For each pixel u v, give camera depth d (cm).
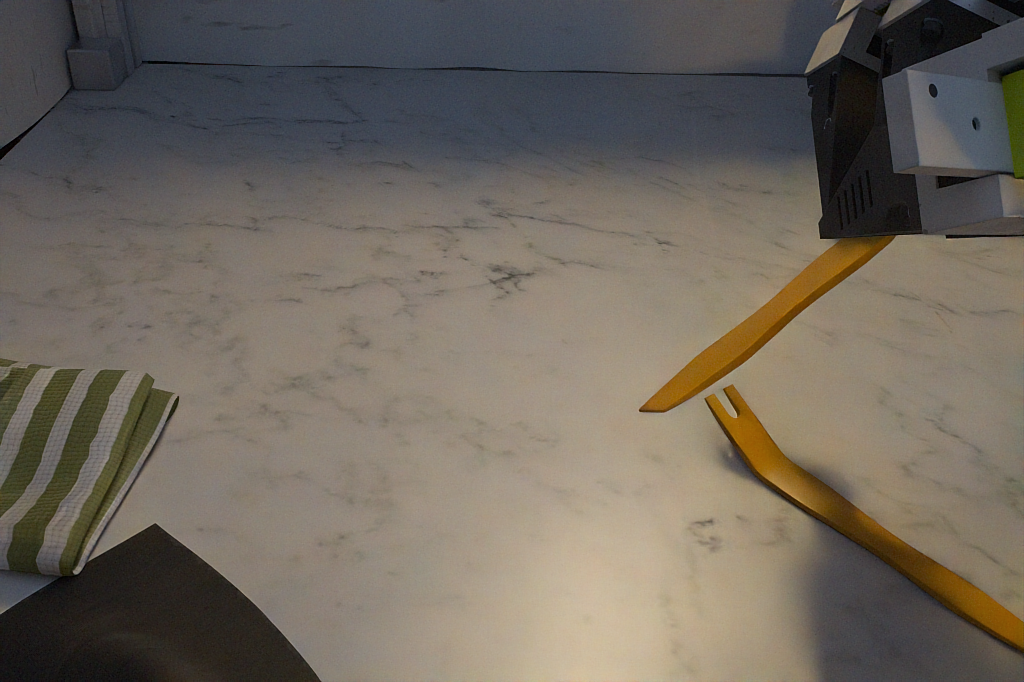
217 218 65.3
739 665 36.0
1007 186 21.2
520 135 80.1
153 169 71.7
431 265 60.9
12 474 41.4
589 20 92.6
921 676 35.8
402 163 74.3
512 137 79.6
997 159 21.0
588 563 40.0
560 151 77.4
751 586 39.3
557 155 76.7
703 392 50.4
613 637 36.8
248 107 83.3
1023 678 35.9
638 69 95.0
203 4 89.8
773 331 30.2
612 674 35.4
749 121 84.8
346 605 37.7
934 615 38.3
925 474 45.5
